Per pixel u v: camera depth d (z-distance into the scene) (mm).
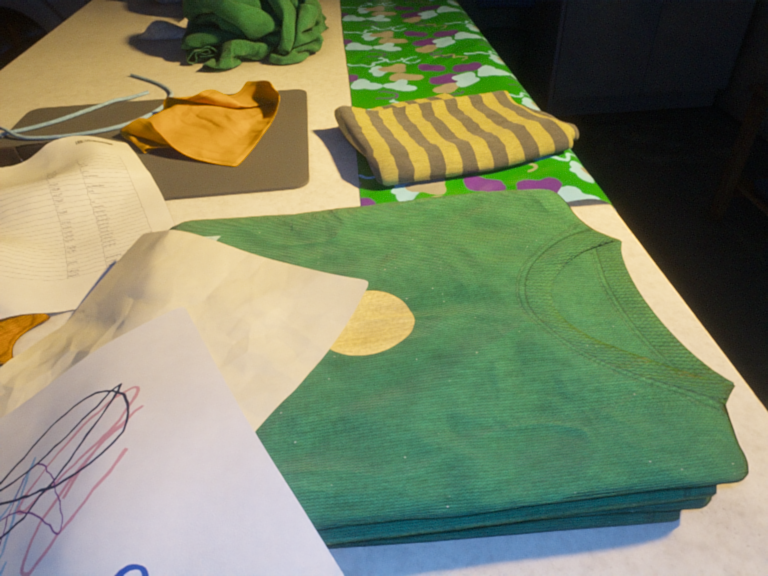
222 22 842
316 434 294
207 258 410
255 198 550
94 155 574
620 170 2217
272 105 719
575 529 284
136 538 247
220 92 704
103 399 317
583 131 2500
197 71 844
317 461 280
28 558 254
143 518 253
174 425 290
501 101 677
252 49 850
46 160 591
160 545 246
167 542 247
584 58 2415
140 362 336
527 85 2780
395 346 341
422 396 311
